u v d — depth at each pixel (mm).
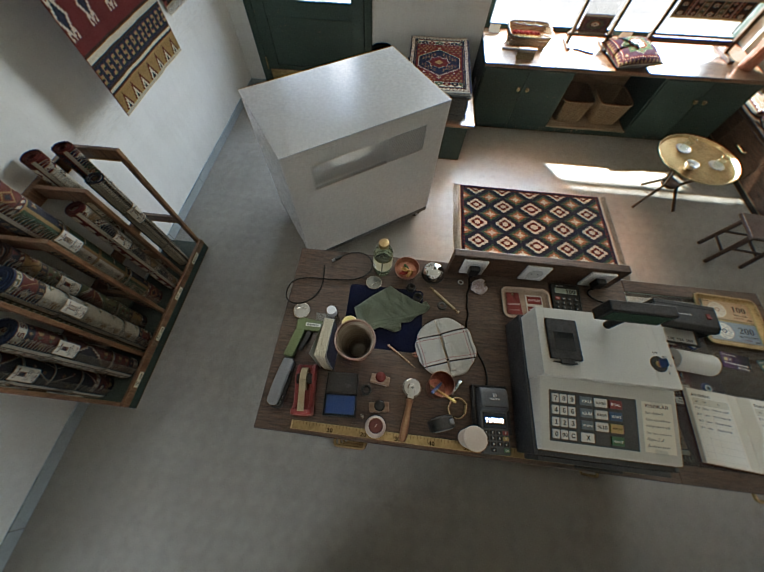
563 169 2621
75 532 1453
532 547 1435
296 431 851
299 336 954
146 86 1633
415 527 1468
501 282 1076
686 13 2243
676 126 2617
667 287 1070
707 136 2663
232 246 2228
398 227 2318
